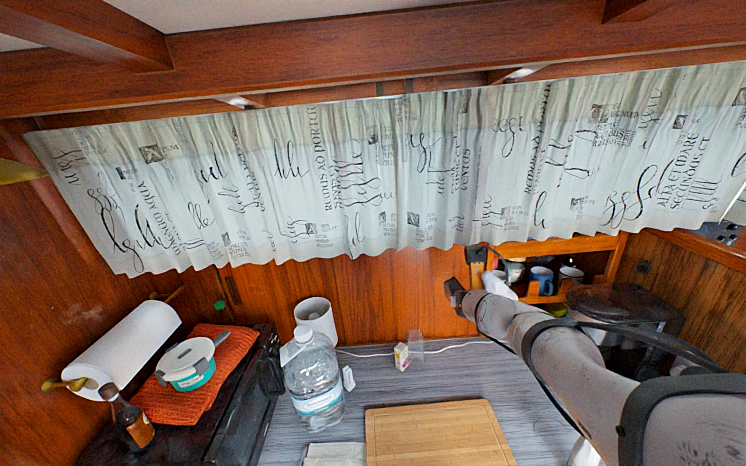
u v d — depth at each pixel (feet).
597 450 0.656
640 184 2.116
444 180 2.025
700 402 0.473
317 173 1.996
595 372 0.684
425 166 1.960
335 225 2.229
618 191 2.127
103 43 0.773
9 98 1.080
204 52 1.026
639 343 2.625
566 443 2.554
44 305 1.981
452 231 2.241
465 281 3.440
